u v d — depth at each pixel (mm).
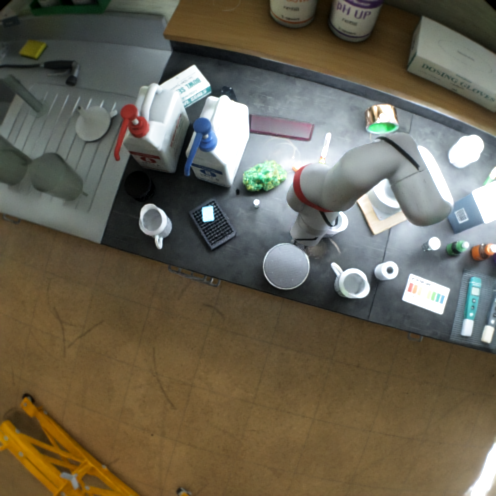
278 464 1928
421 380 1961
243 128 1025
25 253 2074
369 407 1952
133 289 2041
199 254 1147
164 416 1966
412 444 1922
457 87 722
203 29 766
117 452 1946
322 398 1964
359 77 747
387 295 1125
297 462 1927
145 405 1974
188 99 1161
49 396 1983
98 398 1980
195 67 1166
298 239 998
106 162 1189
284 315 2014
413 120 1183
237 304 2024
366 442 1931
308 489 1907
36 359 2007
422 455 1912
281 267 1105
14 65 1227
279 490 1910
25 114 1215
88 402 1978
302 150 1176
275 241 1148
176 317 2022
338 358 1985
